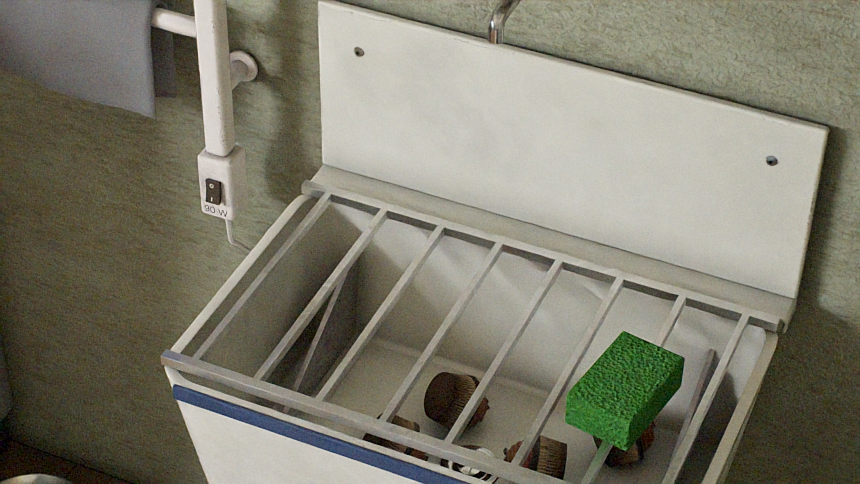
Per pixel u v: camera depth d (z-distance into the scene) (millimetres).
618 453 1953
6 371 2620
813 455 2076
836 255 1896
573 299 1994
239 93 2114
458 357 2100
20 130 2313
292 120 2104
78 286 2450
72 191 2340
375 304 2113
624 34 1843
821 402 2023
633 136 1892
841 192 1846
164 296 2386
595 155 1927
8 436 2727
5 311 2550
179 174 2237
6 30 2095
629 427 1715
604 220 1974
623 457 1959
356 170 2085
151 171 2254
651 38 1833
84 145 2278
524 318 1881
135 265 2374
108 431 2615
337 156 2084
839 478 2080
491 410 2050
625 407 1726
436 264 2049
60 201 2362
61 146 2298
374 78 1992
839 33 1739
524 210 2014
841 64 1758
